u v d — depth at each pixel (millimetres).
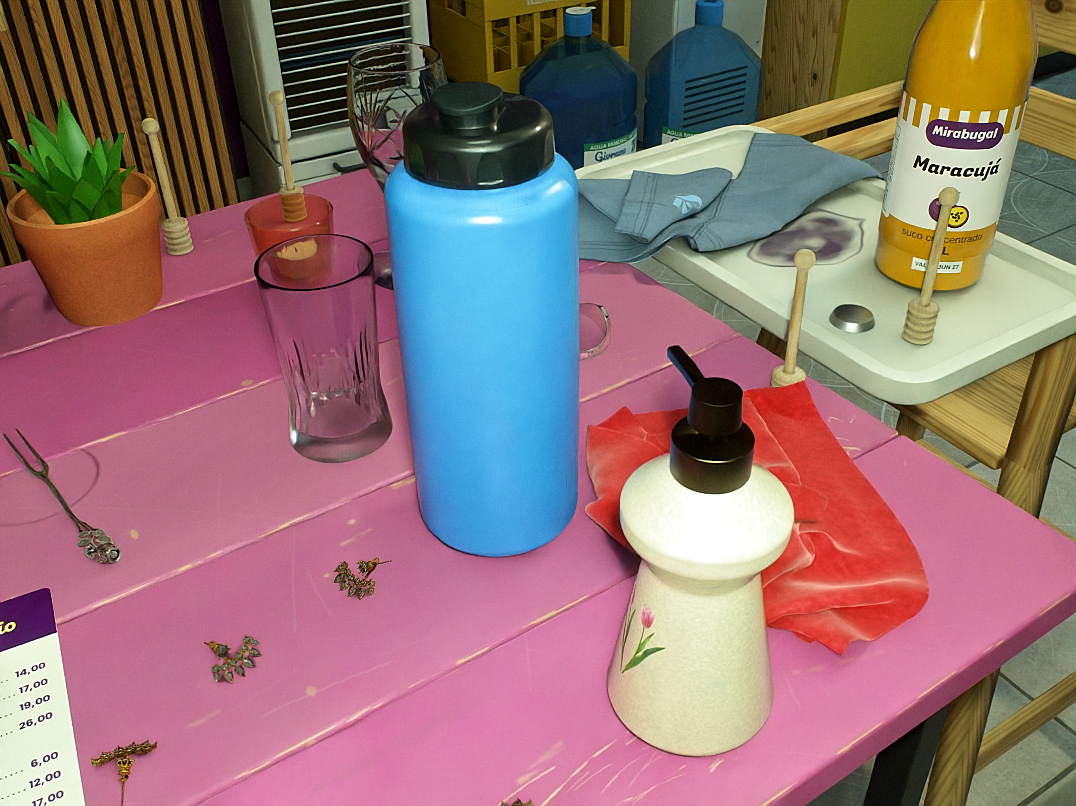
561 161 481
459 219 446
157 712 491
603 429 629
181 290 812
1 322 779
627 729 478
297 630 530
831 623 510
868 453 634
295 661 514
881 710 483
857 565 553
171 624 535
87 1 1881
